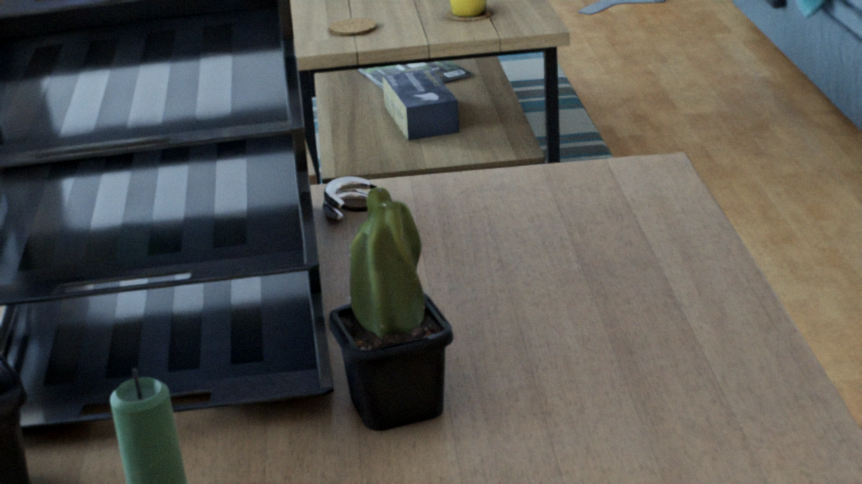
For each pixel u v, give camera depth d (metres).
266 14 1.108
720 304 1.013
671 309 1.011
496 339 0.990
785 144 3.197
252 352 0.991
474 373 0.950
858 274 2.593
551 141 2.734
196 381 0.958
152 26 1.103
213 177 1.048
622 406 0.899
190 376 0.965
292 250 0.923
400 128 2.960
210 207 0.997
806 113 3.370
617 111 3.457
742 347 0.955
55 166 1.094
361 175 2.750
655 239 1.118
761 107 3.424
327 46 2.601
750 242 2.748
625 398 0.908
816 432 0.854
